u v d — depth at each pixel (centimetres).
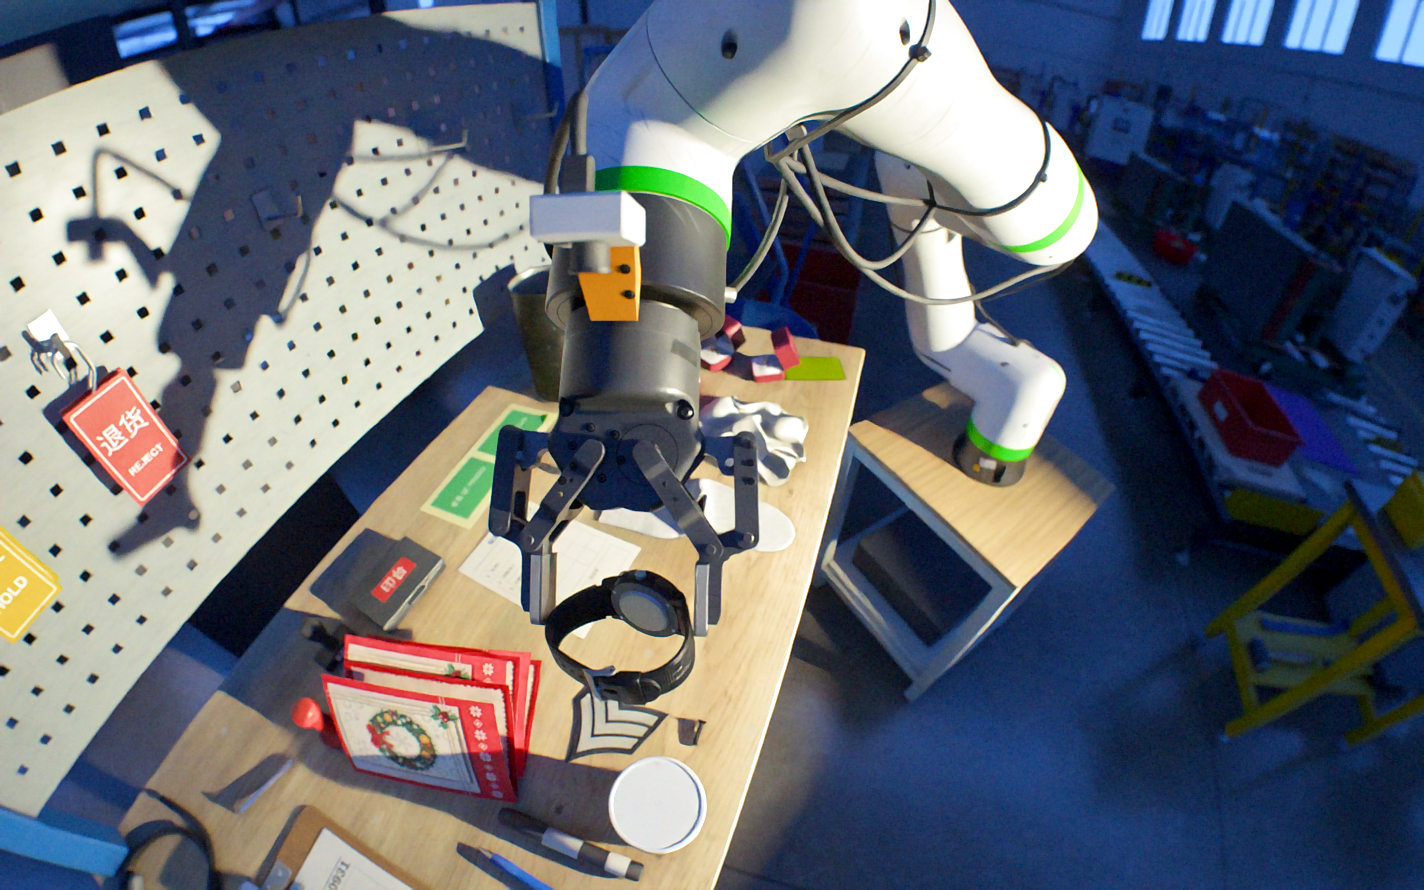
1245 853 69.2
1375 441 145.4
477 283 69.5
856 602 122.8
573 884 31.8
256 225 36.2
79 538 24.0
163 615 31.8
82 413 21.3
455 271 64.6
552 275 24.8
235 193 33.1
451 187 59.3
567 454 25.1
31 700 18.3
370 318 52.8
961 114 24.7
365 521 59.5
